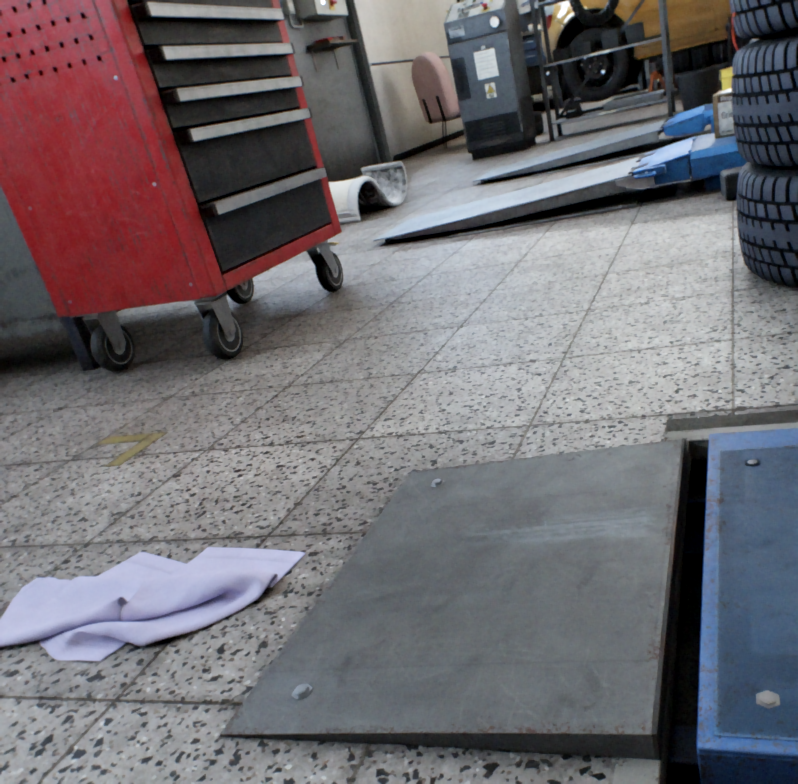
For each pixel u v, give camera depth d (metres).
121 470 1.421
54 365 2.322
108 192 1.819
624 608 0.737
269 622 0.884
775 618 0.681
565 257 2.284
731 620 0.689
